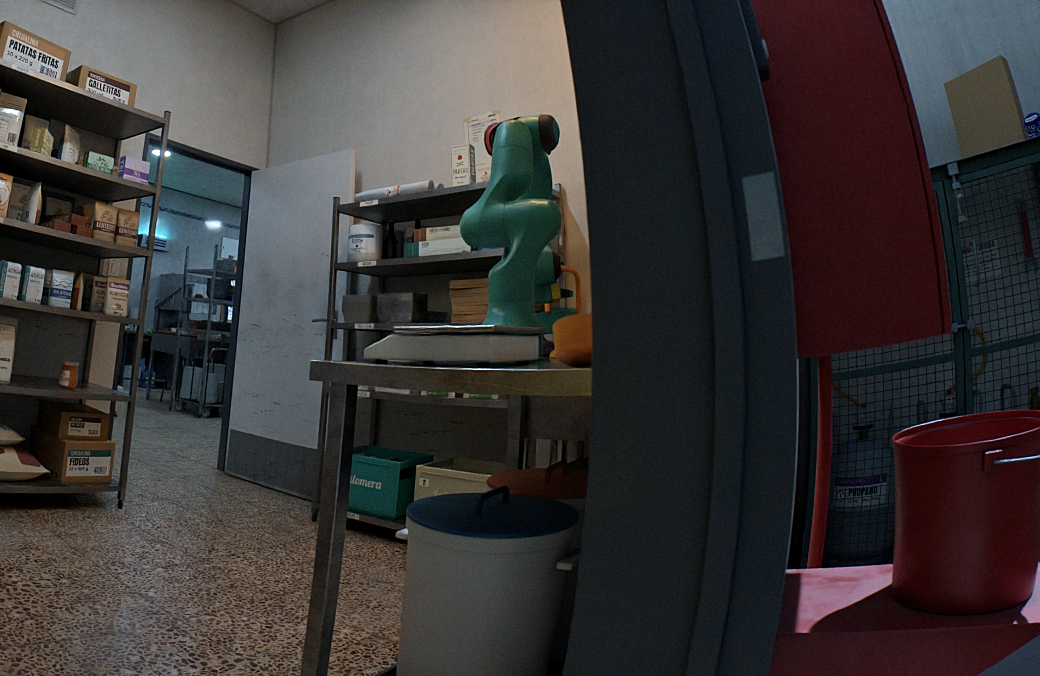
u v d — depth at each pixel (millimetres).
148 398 6960
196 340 6760
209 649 1231
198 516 2483
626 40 602
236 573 1807
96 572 1685
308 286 3461
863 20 585
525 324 1226
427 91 3470
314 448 2992
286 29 4671
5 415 2743
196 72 4143
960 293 937
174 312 9550
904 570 354
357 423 3035
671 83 547
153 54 3948
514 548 811
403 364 1078
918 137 489
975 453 324
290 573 1828
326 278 3375
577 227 2518
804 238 590
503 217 1359
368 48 3949
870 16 577
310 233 3595
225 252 10624
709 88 502
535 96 2911
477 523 889
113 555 1867
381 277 3229
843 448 1168
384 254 3069
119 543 2004
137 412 5751
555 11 2956
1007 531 241
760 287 415
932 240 441
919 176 476
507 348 989
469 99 3226
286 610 1507
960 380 847
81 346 3117
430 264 2699
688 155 511
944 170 1095
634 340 494
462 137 3184
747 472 358
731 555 326
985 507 280
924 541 341
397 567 1877
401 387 962
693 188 498
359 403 3078
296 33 4565
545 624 762
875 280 491
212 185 9791
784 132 653
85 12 3692
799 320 560
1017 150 887
